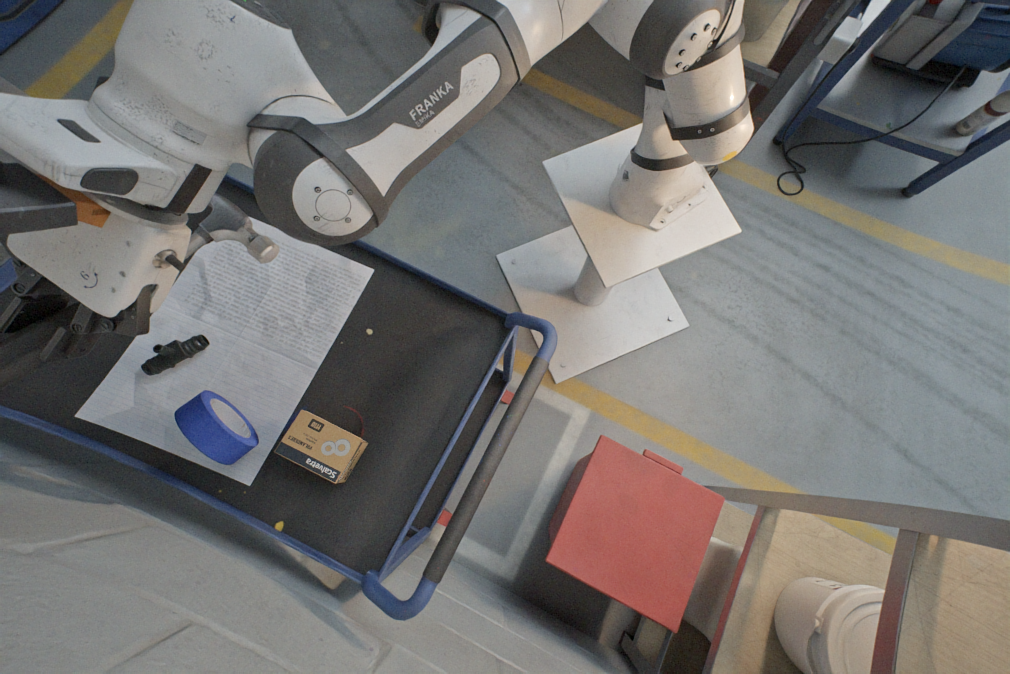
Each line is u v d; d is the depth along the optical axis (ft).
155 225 1.500
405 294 3.146
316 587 2.848
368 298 3.130
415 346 3.065
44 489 2.618
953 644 2.314
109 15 6.573
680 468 4.102
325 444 2.741
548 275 5.953
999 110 5.484
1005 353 5.970
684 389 5.712
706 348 5.846
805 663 3.182
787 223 6.293
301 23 6.720
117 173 1.320
